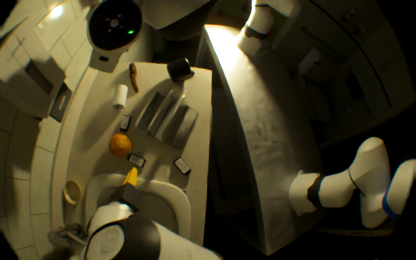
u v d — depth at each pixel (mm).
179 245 115
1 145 98
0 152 93
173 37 223
